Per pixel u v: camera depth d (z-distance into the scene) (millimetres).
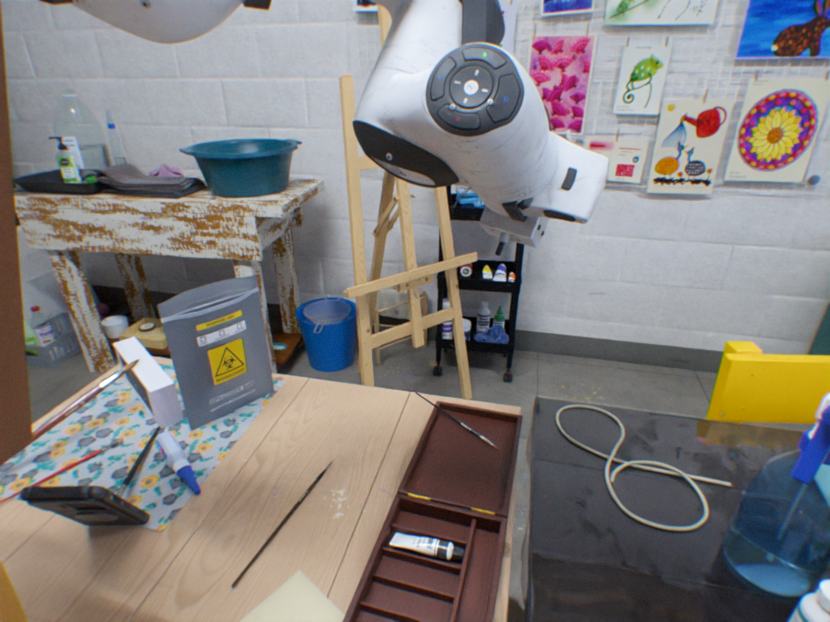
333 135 2158
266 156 1764
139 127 2362
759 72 1711
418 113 383
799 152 1765
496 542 583
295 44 2028
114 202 1817
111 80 2287
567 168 469
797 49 1636
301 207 2190
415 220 2248
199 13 363
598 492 624
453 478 664
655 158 1884
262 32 2036
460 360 1984
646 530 572
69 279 2040
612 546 553
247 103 2182
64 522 615
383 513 627
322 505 638
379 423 785
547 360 2341
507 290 1990
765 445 700
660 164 1889
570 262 2168
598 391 2116
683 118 1805
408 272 1660
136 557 571
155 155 2407
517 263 1935
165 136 2348
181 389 732
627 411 770
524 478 1669
